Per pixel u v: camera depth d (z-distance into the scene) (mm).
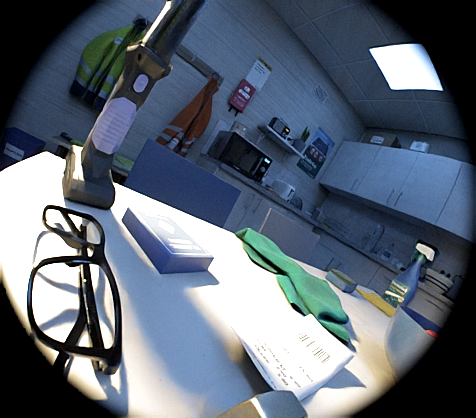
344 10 1547
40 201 171
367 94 2426
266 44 2093
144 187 717
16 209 140
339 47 2003
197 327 146
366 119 2924
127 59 228
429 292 1350
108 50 1459
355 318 367
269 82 2250
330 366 167
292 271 353
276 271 376
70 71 1515
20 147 1298
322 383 149
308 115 2595
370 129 3044
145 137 1940
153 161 715
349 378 174
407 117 2336
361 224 2611
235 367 128
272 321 210
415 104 2059
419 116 2180
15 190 159
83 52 1381
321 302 280
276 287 308
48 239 138
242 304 211
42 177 211
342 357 177
